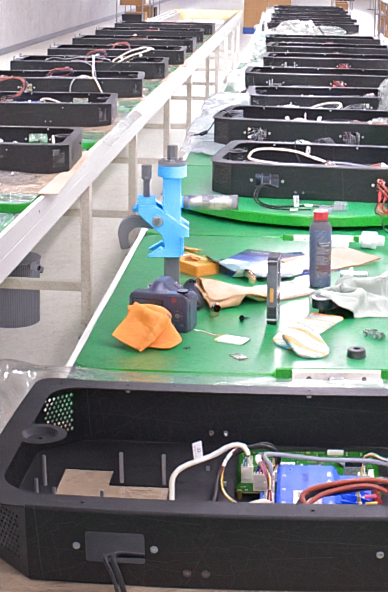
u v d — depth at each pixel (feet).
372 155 13.044
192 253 9.993
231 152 12.332
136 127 19.631
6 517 4.527
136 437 5.922
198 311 8.330
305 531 4.445
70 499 4.504
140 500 4.533
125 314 8.192
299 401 5.915
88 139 16.064
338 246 10.232
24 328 16.293
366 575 4.469
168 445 5.899
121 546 4.786
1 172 13.299
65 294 18.083
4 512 4.539
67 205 13.604
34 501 4.463
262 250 10.170
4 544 4.560
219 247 10.233
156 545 4.442
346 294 8.362
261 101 18.823
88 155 14.705
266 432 5.929
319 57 27.569
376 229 11.081
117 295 8.655
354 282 8.629
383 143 14.715
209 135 15.724
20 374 14.433
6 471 5.069
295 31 40.448
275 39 32.892
